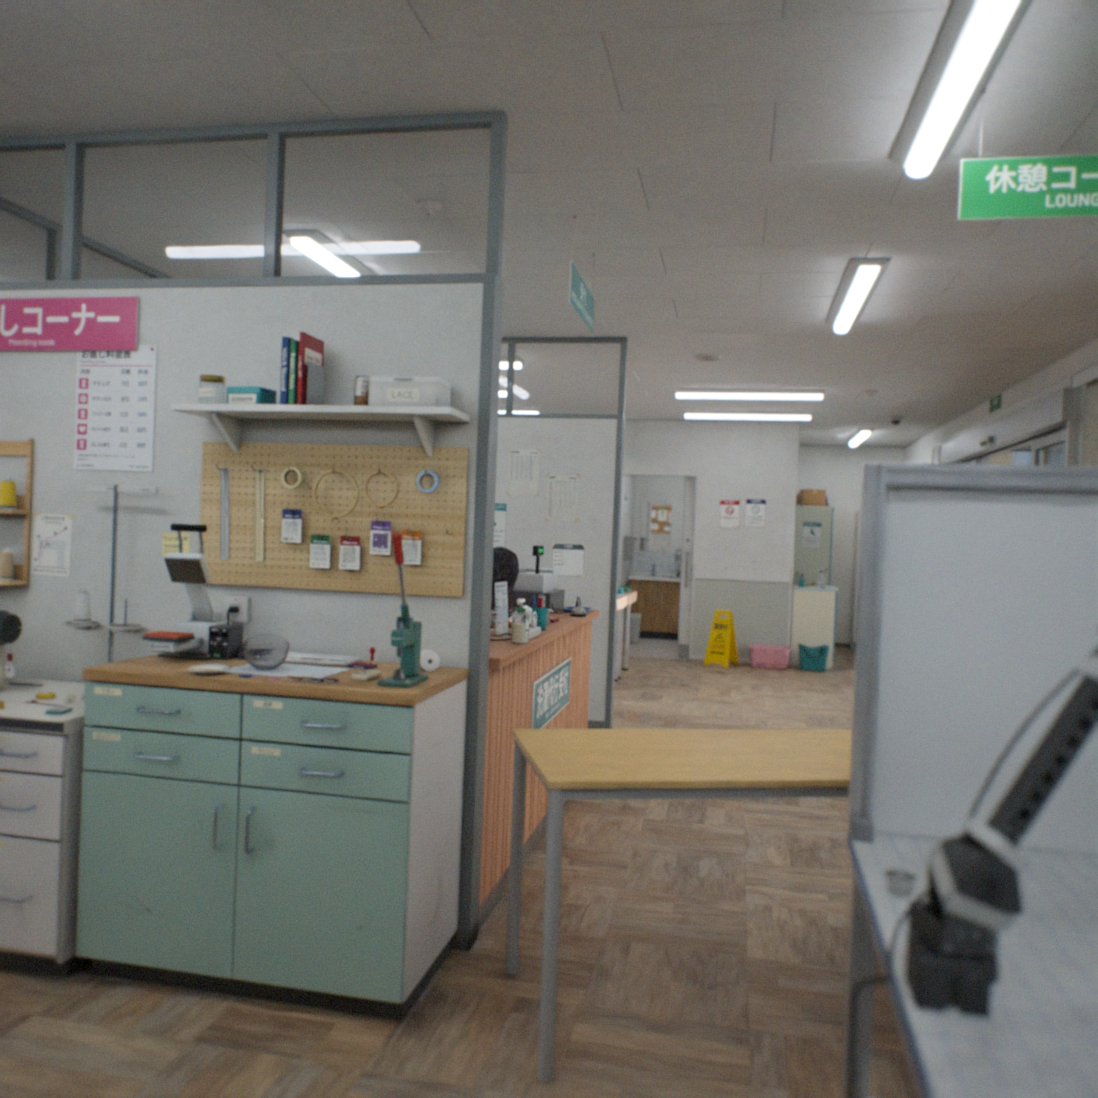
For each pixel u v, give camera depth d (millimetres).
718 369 7200
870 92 2721
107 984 2641
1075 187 2622
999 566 1797
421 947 2592
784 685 8731
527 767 3696
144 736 2596
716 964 2918
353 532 2994
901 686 1837
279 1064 2284
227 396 2933
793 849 4047
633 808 4565
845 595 12208
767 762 2517
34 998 2549
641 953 2974
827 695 8248
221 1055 2312
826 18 2348
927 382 7400
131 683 2789
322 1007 2554
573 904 3347
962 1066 1018
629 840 4080
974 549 1806
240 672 2655
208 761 2557
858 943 1806
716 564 10228
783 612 10086
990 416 7970
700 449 10255
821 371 7114
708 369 7216
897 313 5266
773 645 10109
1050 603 1777
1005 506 1794
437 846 2697
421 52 2595
